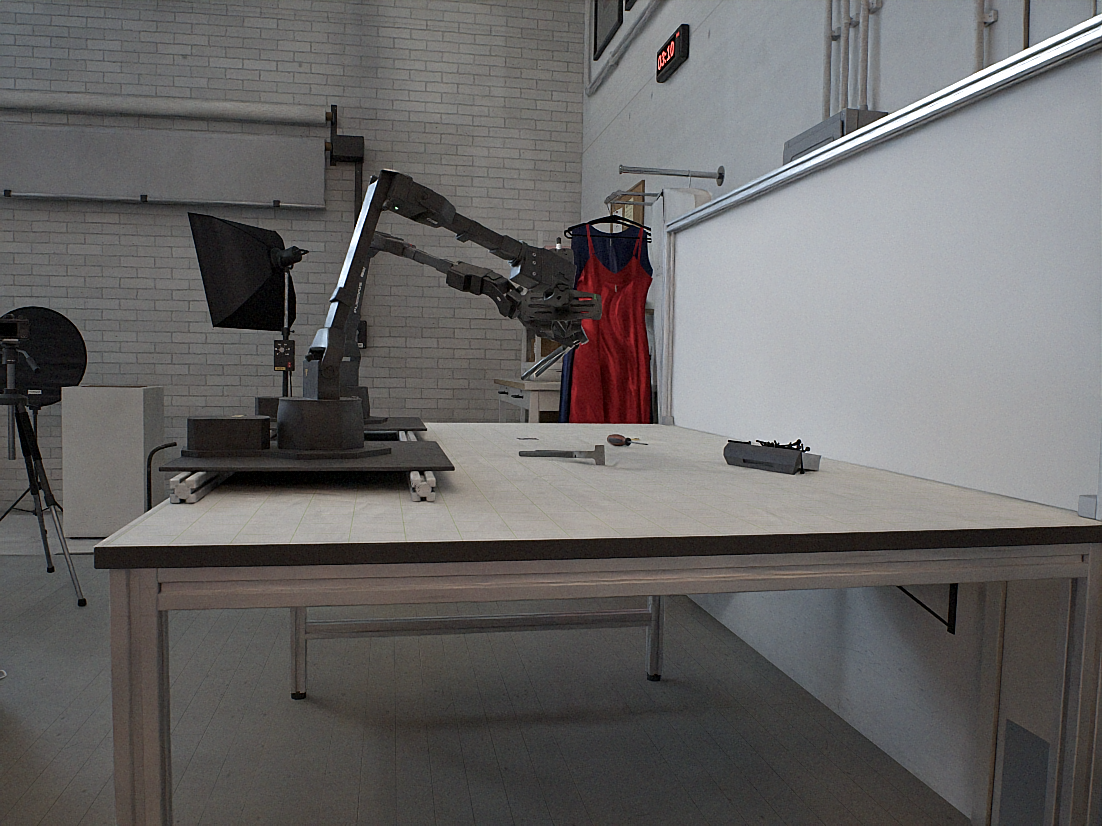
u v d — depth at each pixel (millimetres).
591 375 3764
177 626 3092
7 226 5207
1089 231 1067
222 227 4133
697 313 2427
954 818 1840
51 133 5081
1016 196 1195
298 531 871
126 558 783
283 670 2681
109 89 5267
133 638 806
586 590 880
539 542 857
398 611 3358
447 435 2086
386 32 5547
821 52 2537
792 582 924
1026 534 967
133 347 5380
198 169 5244
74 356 4784
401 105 5590
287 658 2791
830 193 1705
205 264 4105
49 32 5185
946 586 1941
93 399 4492
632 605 3510
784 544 909
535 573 869
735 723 2345
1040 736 1636
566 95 5779
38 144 5071
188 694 2462
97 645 2857
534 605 3484
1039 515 1051
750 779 2020
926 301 1399
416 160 5627
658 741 2225
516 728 2291
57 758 2032
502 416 5098
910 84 2090
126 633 796
